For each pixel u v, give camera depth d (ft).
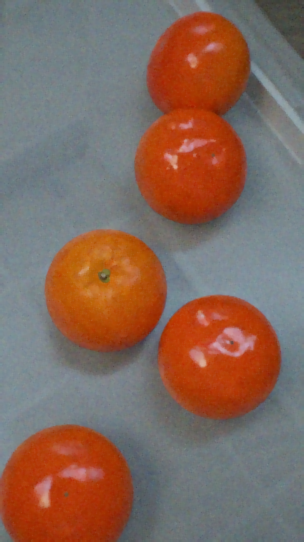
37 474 1.175
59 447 1.197
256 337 1.294
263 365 1.288
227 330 1.285
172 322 1.330
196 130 1.389
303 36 2.909
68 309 1.294
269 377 1.299
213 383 1.267
